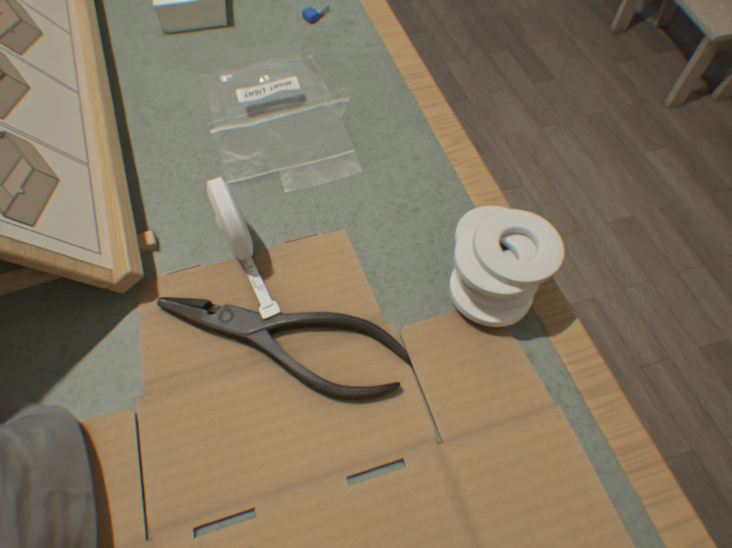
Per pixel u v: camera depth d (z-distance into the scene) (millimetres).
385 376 298
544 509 260
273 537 256
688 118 1445
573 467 270
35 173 310
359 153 395
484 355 303
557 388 295
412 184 377
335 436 281
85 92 404
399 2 1774
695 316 1127
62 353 314
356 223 360
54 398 300
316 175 384
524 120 1457
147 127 416
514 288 285
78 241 308
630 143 1401
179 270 340
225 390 296
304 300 326
